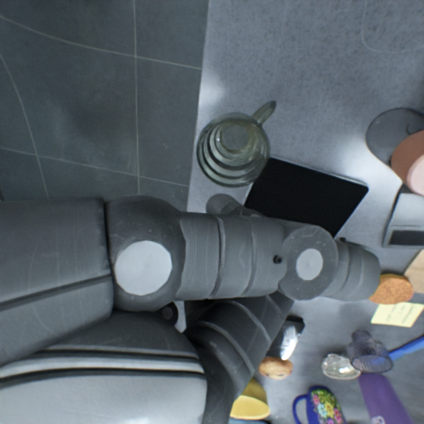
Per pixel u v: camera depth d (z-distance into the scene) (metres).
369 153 0.364
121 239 0.057
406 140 0.267
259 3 0.285
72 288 0.050
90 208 0.059
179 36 1.093
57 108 1.343
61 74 1.243
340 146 0.364
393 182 0.384
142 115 1.308
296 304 0.574
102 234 0.056
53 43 1.174
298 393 0.830
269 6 0.286
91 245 0.054
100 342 0.053
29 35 1.176
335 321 0.591
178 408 0.052
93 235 0.055
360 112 0.335
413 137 0.263
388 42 0.293
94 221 0.056
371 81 0.314
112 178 1.551
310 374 0.749
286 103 0.340
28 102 1.345
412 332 0.578
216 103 0.351
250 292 0.075
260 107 0.347
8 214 0.052
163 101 1.256
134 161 1.465
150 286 0.059
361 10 0.281
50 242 0.051
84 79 1.242
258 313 0.085
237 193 0.428
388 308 0.543
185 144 1.367
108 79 1.229
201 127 0.373
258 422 0.978
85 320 0.053
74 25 1.124
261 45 0.307
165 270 0.060
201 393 0.056
